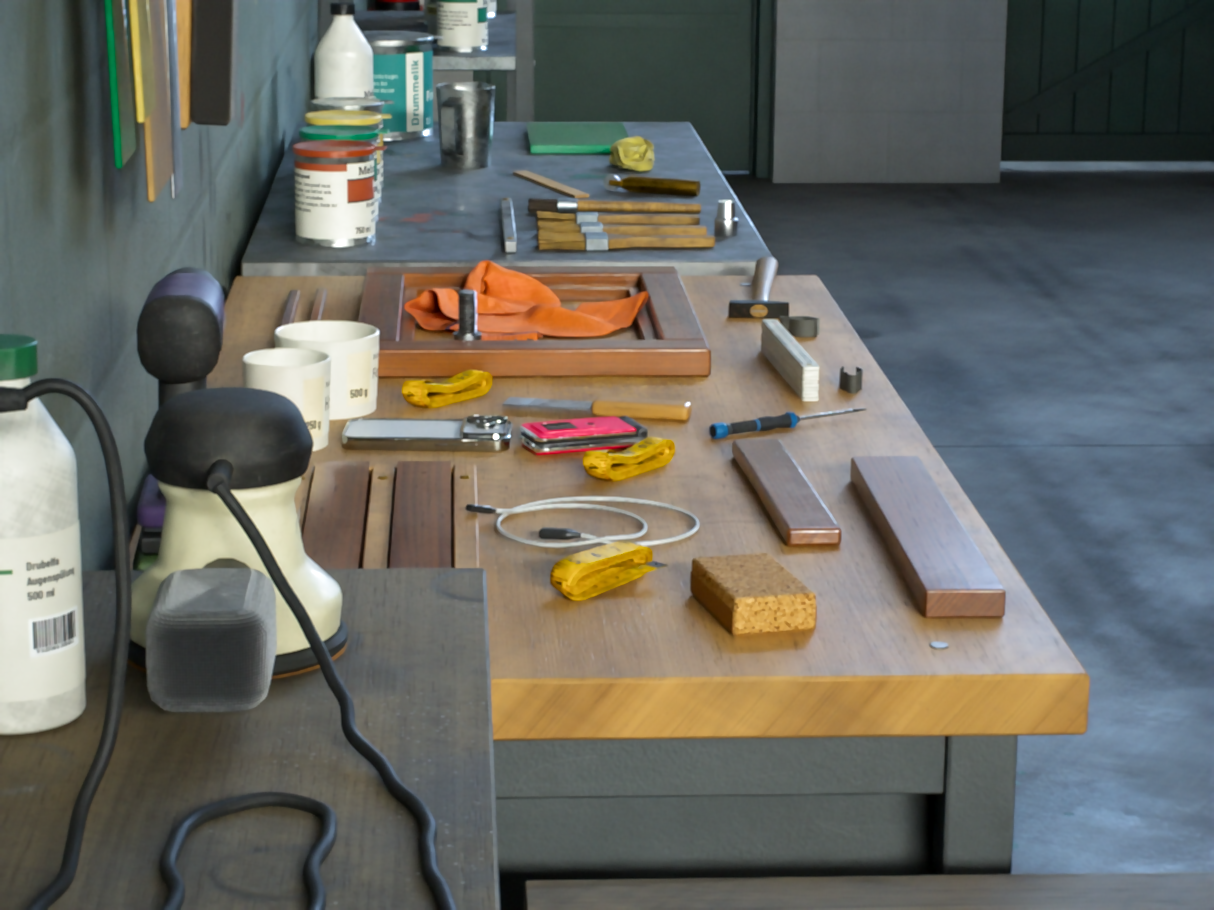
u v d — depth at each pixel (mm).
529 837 2060
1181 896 1820
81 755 1382
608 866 2069
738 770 2005
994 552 2244
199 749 1391
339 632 1539
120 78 1989
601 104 10006
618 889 1824
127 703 1457
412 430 2578
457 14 5591
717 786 2007
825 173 9898
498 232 3677
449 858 1259
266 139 4253
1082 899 1814
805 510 2301
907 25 9785
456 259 3485
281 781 1350
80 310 2128
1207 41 10147
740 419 2676
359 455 2530
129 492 2442
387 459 2517
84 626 1582
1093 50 10134
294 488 1515
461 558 2173
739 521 2327
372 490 2367
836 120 9854
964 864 2025
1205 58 10162
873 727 1953
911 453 2554
